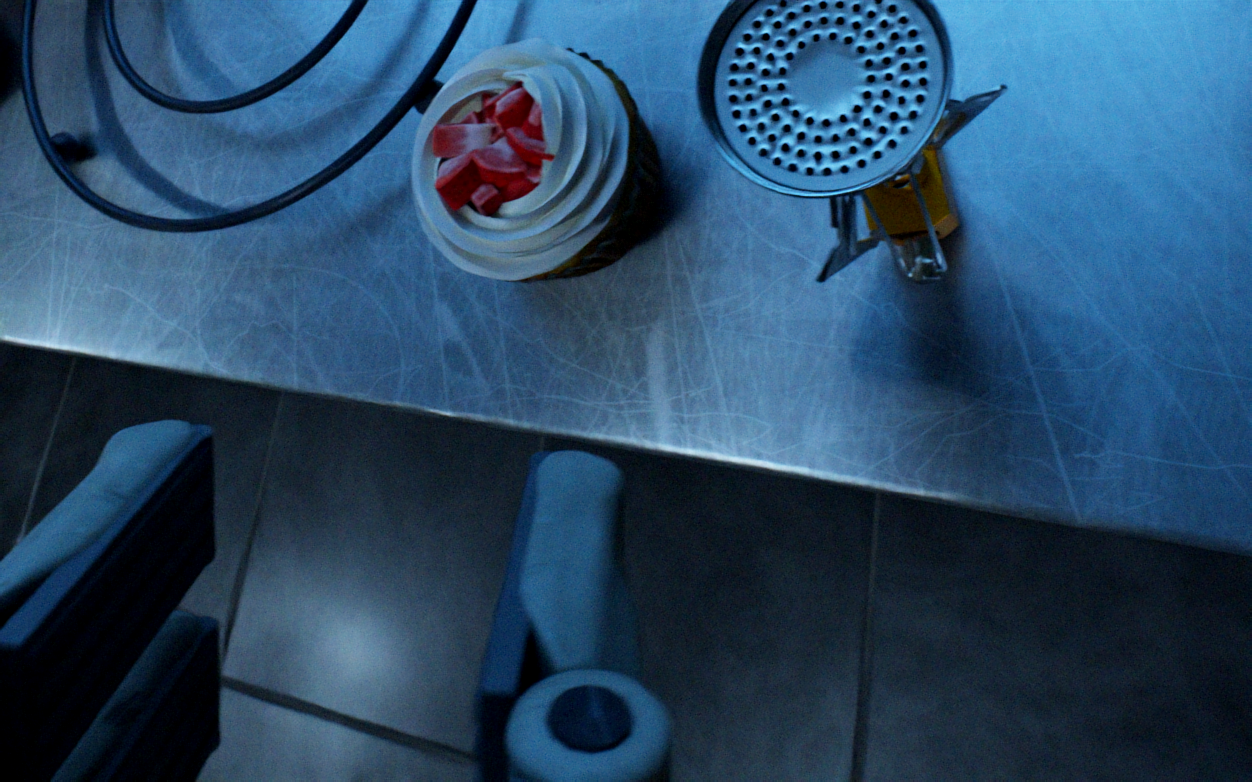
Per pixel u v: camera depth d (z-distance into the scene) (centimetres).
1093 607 97.7
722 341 31.3
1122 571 97.7
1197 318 26.9
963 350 28.8
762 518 111.1
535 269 30.3
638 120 32.1
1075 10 30.7
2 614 13.2
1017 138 30.1
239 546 133.5
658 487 116.3
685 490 115.1
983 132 30.5
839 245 26.1
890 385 29.2
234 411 140.6
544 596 13.3
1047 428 27.4
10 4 49.3
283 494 133.6
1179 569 96.2
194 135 42.1
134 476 15.4
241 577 132.0
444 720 116.6
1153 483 26.1
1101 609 97.4
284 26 42.3
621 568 15.8
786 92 23.6
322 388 36.0
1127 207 28.4
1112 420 26.9
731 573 110.5
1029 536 101.5
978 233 29.6
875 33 23.2
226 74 42.6
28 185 44.8
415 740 117.1
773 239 31.8
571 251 30.3
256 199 39.8
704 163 33.5
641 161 31.9
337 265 37.5
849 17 23.6
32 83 44.7
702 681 108.1
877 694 101.9
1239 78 28.4
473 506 123.6
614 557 14.5
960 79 31.3
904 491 28.2
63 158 43.5
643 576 113.7
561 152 29.9
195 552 16.5
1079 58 30.2
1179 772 91.4
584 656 12.5
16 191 44.9
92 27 46.6
